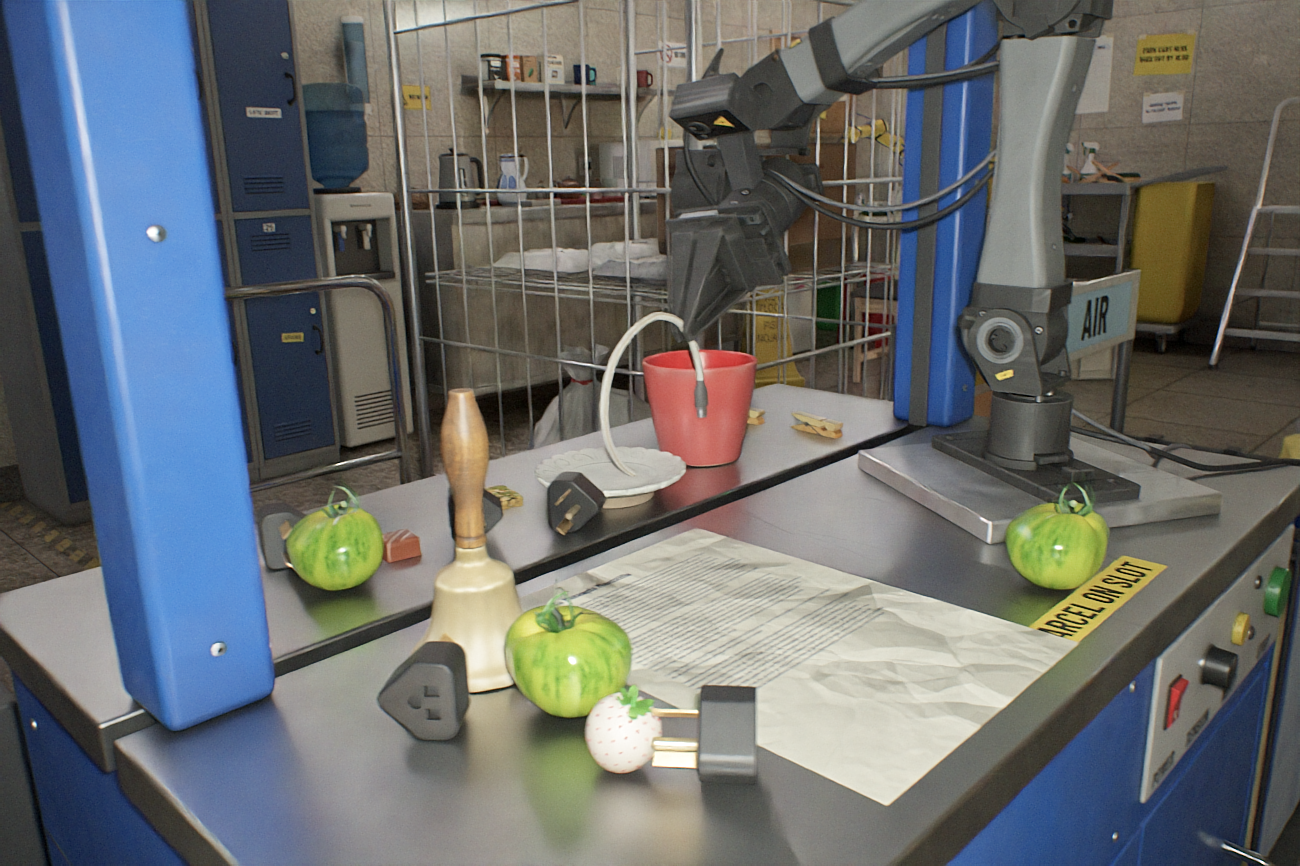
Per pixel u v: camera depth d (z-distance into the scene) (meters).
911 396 1.077
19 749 0.887
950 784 0.460
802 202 0.938
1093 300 1.620
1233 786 0.913
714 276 0.889
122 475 0.479
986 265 0.815
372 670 0.579
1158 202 5.347
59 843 0.708
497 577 0.565
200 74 3.244
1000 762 0.477
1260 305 5.396
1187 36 5.507
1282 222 5.376
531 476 0.935
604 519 0.817
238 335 3.475
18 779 0.890
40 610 0.671
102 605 0.676
